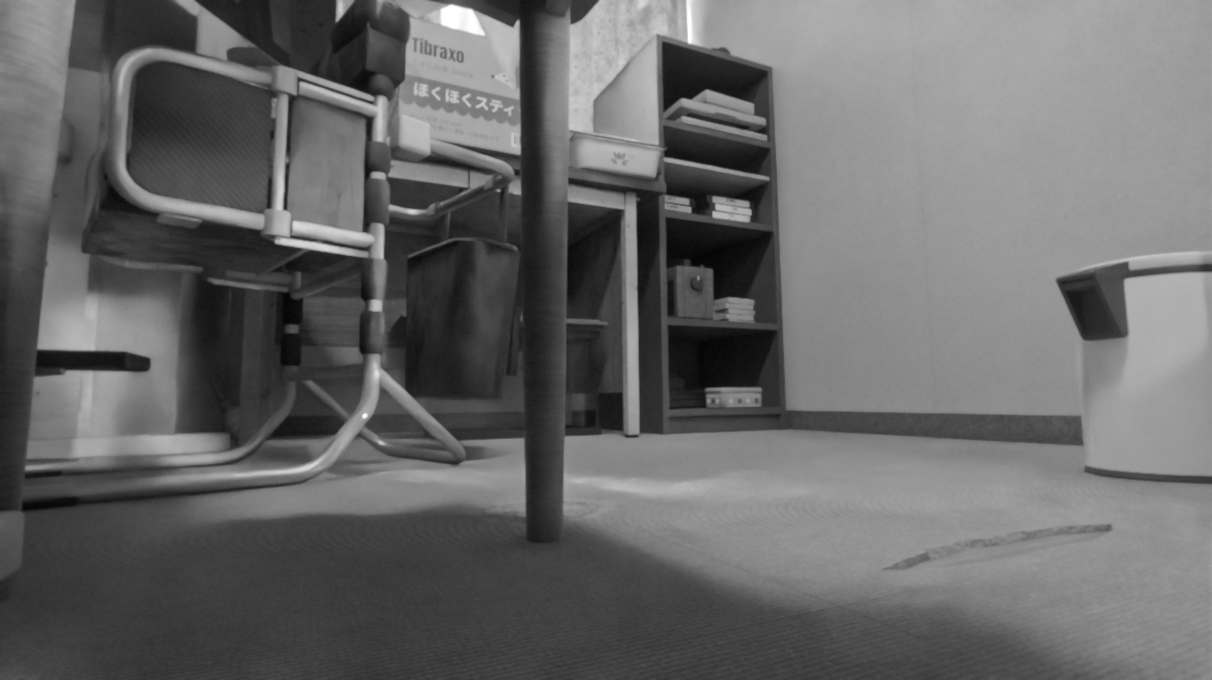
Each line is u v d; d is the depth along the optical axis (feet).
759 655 0.835
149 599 1.093
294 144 2.700
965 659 0.812
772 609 1.016
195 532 1.656
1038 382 4.319
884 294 5.527
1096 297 2.571
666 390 5.865
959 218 4.897
